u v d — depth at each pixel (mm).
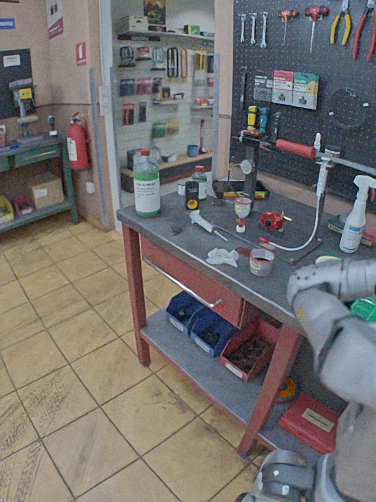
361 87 816
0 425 1216
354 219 812
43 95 2794
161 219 1067
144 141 3864
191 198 1108
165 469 1095
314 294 413
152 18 3108
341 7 740
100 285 2199
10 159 2518
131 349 1696
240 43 1093
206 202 1191
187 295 1517
